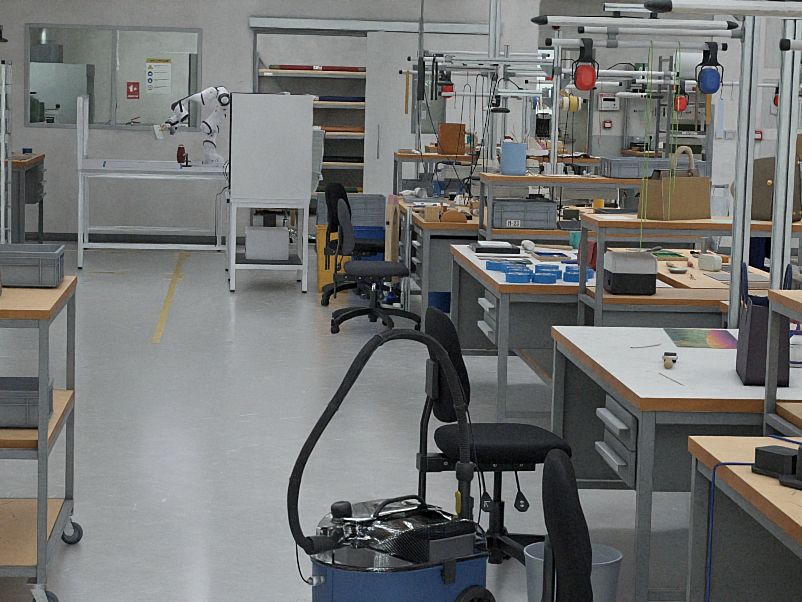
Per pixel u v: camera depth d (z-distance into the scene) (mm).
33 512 6632
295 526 5562
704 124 21858
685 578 6621
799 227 8339
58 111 21987
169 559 6683
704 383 5978
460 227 12415
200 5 18832
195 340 12175
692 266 9755
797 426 5421
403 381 10756
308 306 14143
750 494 4458
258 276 16153
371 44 18953
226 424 9285
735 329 7338
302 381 10657
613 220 8306
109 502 7539
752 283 9060
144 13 18797
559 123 27502
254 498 7680
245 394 10171
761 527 5085
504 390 8815
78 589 6267
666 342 6910
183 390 10245
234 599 6197
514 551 6380
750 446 4948
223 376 10756
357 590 5613
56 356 11334
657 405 5684
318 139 19049
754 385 5966
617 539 7160
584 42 7634
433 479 8140
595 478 7340
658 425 5851
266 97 14771
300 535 5585
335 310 13945
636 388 5841
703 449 4908
